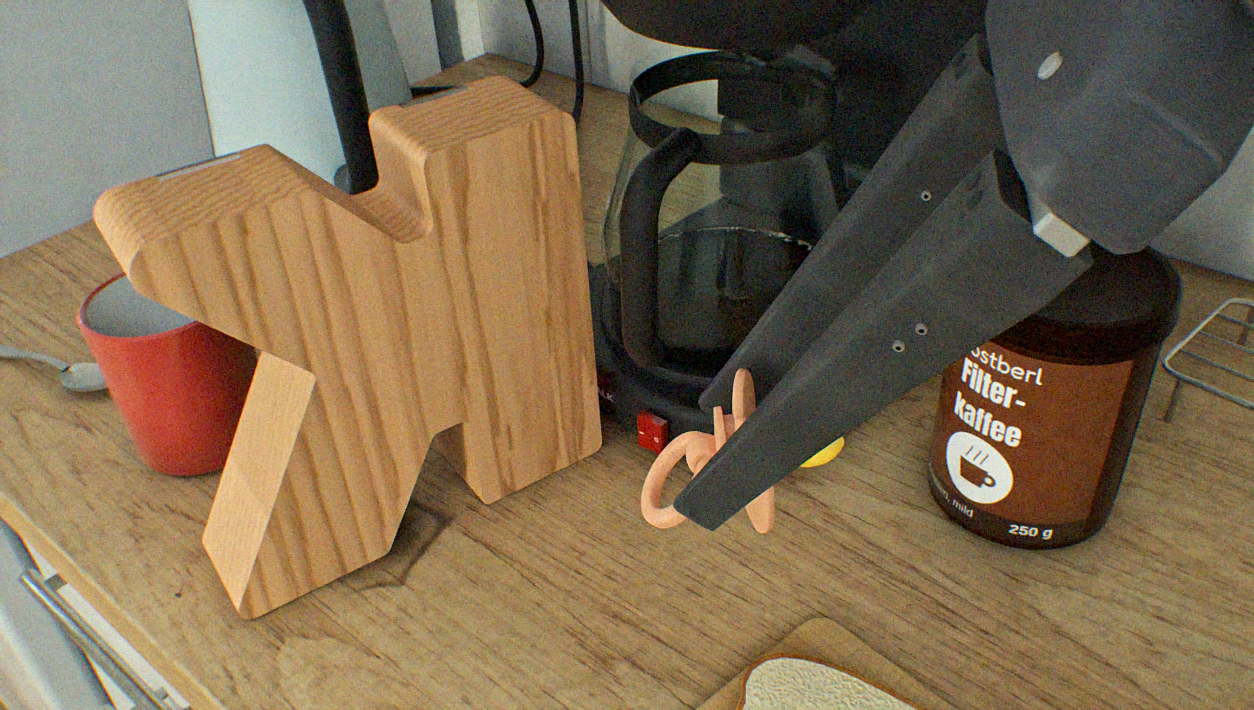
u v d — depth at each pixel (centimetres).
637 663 48.0
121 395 56.2
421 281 47.3
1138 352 44.7
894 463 57.7
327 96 73.0
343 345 46.5
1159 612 48.9
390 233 46.5
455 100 48.8
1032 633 48.3
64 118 83.7
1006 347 46.3
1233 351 64.1
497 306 50.4
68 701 103.9
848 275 30.3
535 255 50.3
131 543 55.6
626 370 58.5
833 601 50.3
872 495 55.8
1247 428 58.6
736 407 31.2
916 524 54.0
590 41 98.7
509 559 53.4
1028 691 45.9
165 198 42.4
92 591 54.2
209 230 40.6
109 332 58.3
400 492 52.5
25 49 79.7
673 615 50.1
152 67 87.5
